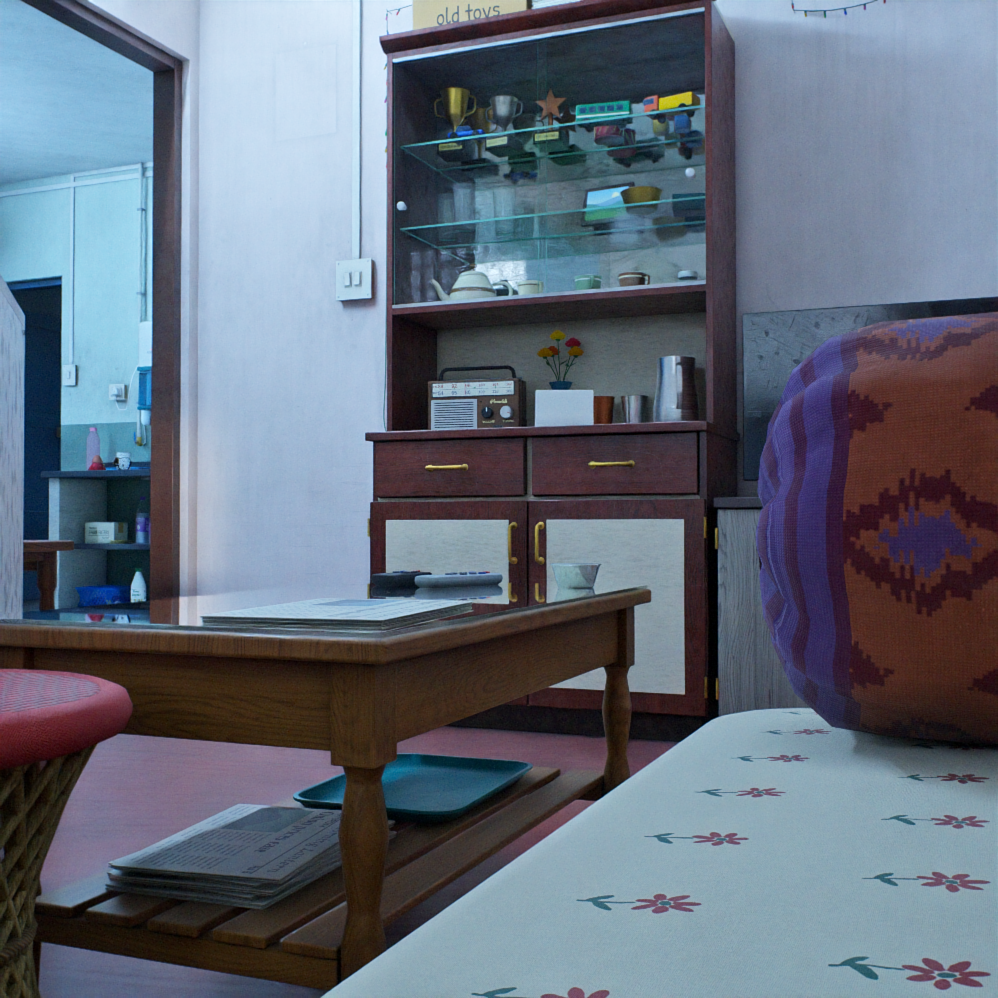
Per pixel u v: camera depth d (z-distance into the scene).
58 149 6.819
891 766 0.444
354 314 3.725
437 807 1.622
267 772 2.571
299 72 3.820
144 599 6.698
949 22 3.077
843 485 0.440
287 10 3.842
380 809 1.089
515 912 0.291
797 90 3.220
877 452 0.438
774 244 3.235
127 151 6.857
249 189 3.883
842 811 0.377
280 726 1.125
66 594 6.804
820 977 0.237
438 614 1.337
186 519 3.889
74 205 7.279
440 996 0.238
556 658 1.566
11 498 1.647
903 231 3.109
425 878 1.306
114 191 7.167
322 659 1.069
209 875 1.225
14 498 1.684
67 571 6.814
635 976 0.243
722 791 0.416
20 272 7.433
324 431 3.757
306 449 3.781
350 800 1.085
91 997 1.348
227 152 3.918
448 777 1.814
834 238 3.175
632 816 0.386
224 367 3.905
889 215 3.123
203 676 1.159
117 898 1.237
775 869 0.315
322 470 3.757
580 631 1.659
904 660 0.438
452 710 1.261
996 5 3.035
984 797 0.386
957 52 3.068
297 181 3.814
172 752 2.798
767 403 3.036
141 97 5.991
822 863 0.318
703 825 0.368
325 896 1.243
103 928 1.195
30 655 1.237
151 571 3.889
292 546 3.793
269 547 3.825
